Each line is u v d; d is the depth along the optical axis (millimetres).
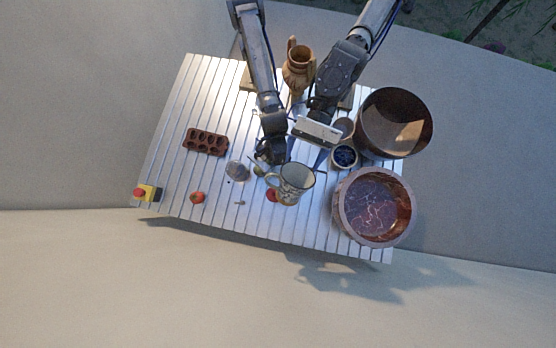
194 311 236
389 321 299
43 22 393
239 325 228
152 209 601
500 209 1336
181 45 930
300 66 517
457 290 522
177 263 370
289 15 1621
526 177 1388
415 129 559
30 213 424
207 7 1062
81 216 516
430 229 1302
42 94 430
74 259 281
